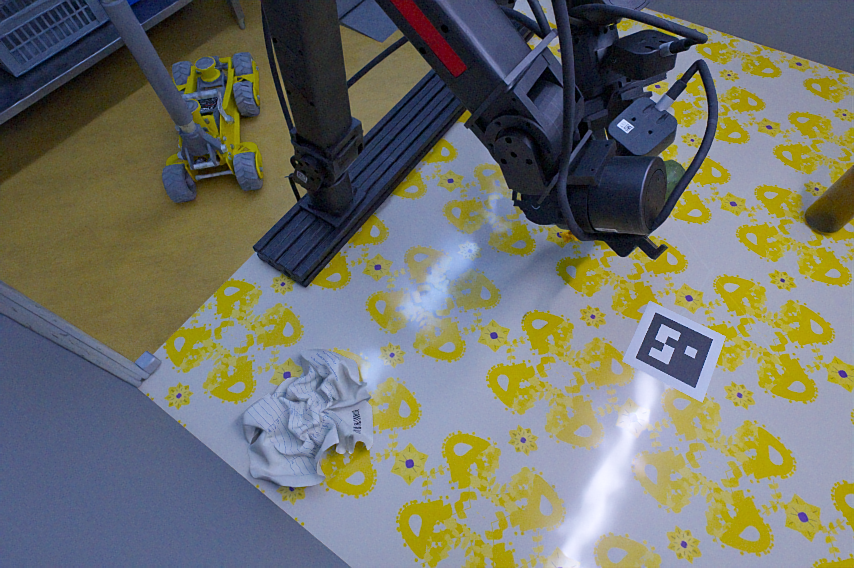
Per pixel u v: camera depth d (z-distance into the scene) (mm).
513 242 692
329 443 517
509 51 355
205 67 1836
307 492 536
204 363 614
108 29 1854
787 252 670
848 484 524
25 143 1915
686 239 686
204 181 1788
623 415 567
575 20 490
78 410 303
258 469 538
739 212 706
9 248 1663
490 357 607
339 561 479
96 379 450
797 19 833
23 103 1674
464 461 547
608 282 655
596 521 513
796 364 591
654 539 503
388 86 2019
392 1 345
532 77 359
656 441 551
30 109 2014
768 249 674
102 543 165
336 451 529
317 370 566
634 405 572
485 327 628
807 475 529
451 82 373
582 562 495
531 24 388
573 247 685
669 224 699
